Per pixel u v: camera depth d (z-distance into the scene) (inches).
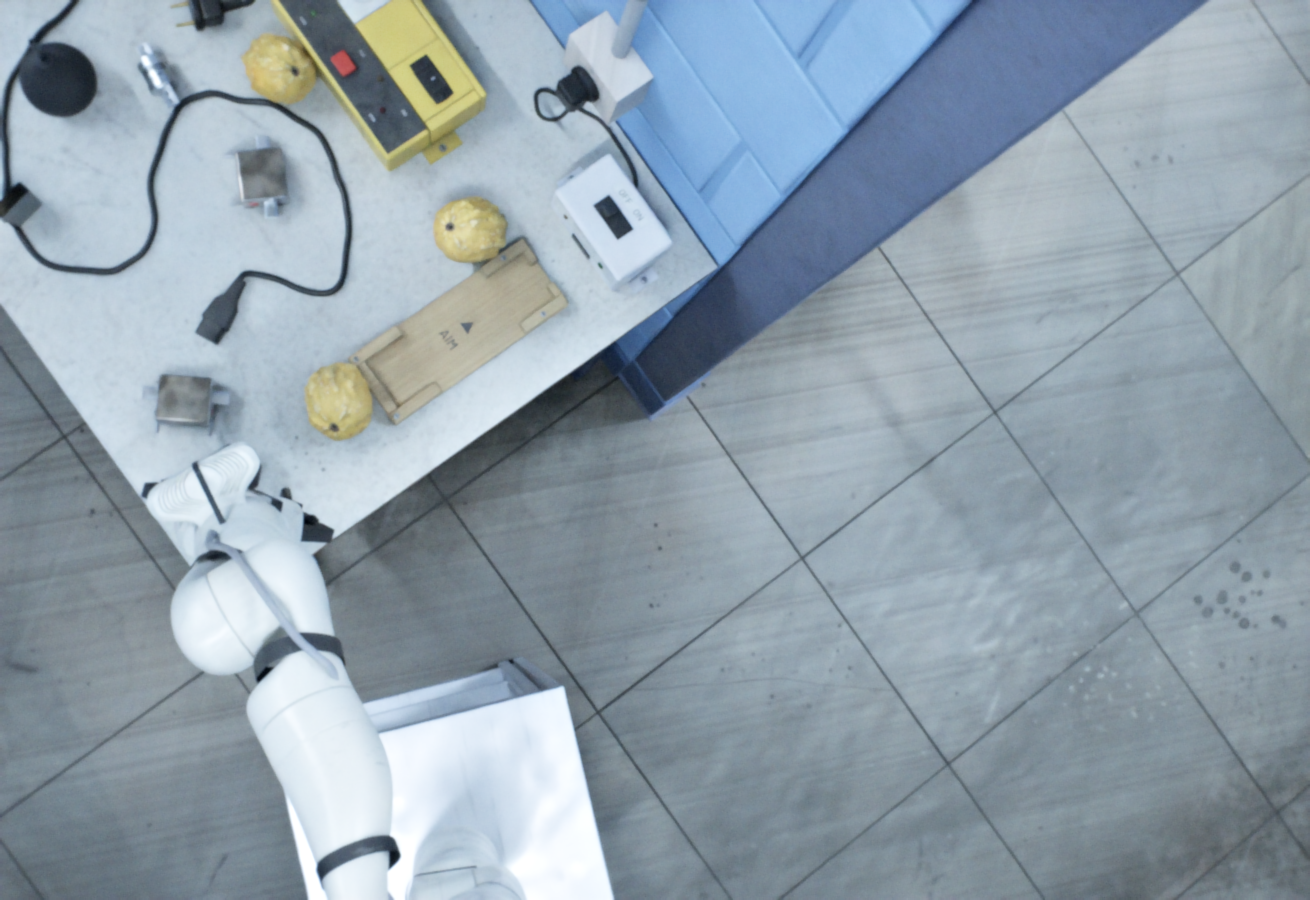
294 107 60.40
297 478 59.27
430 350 60.21
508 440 94.12
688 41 50.14
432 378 60.13
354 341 60.02
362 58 58.97
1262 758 99.87
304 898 90.14
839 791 95.48
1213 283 102.03
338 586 91.88
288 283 59.52
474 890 46.54
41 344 58.24
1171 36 103.02
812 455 96.95
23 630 88.98
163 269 59.14
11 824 88.04
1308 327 102.83
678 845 93.70
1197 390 101.24
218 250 59.52
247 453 47.09
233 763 90.15
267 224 59.88
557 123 61.95
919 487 97.83
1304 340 102.71
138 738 89.46
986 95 36.69
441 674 92.39
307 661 40.14
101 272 58.55
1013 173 100.52
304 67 58.36
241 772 90.18
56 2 59.34
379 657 91.92
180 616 40.95
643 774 93.75
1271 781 99.84
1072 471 99.47
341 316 60.03
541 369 61.05
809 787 95.22
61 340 58.36
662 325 77.54
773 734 95.14
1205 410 101.22
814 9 40.86
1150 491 100.18
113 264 58.88
